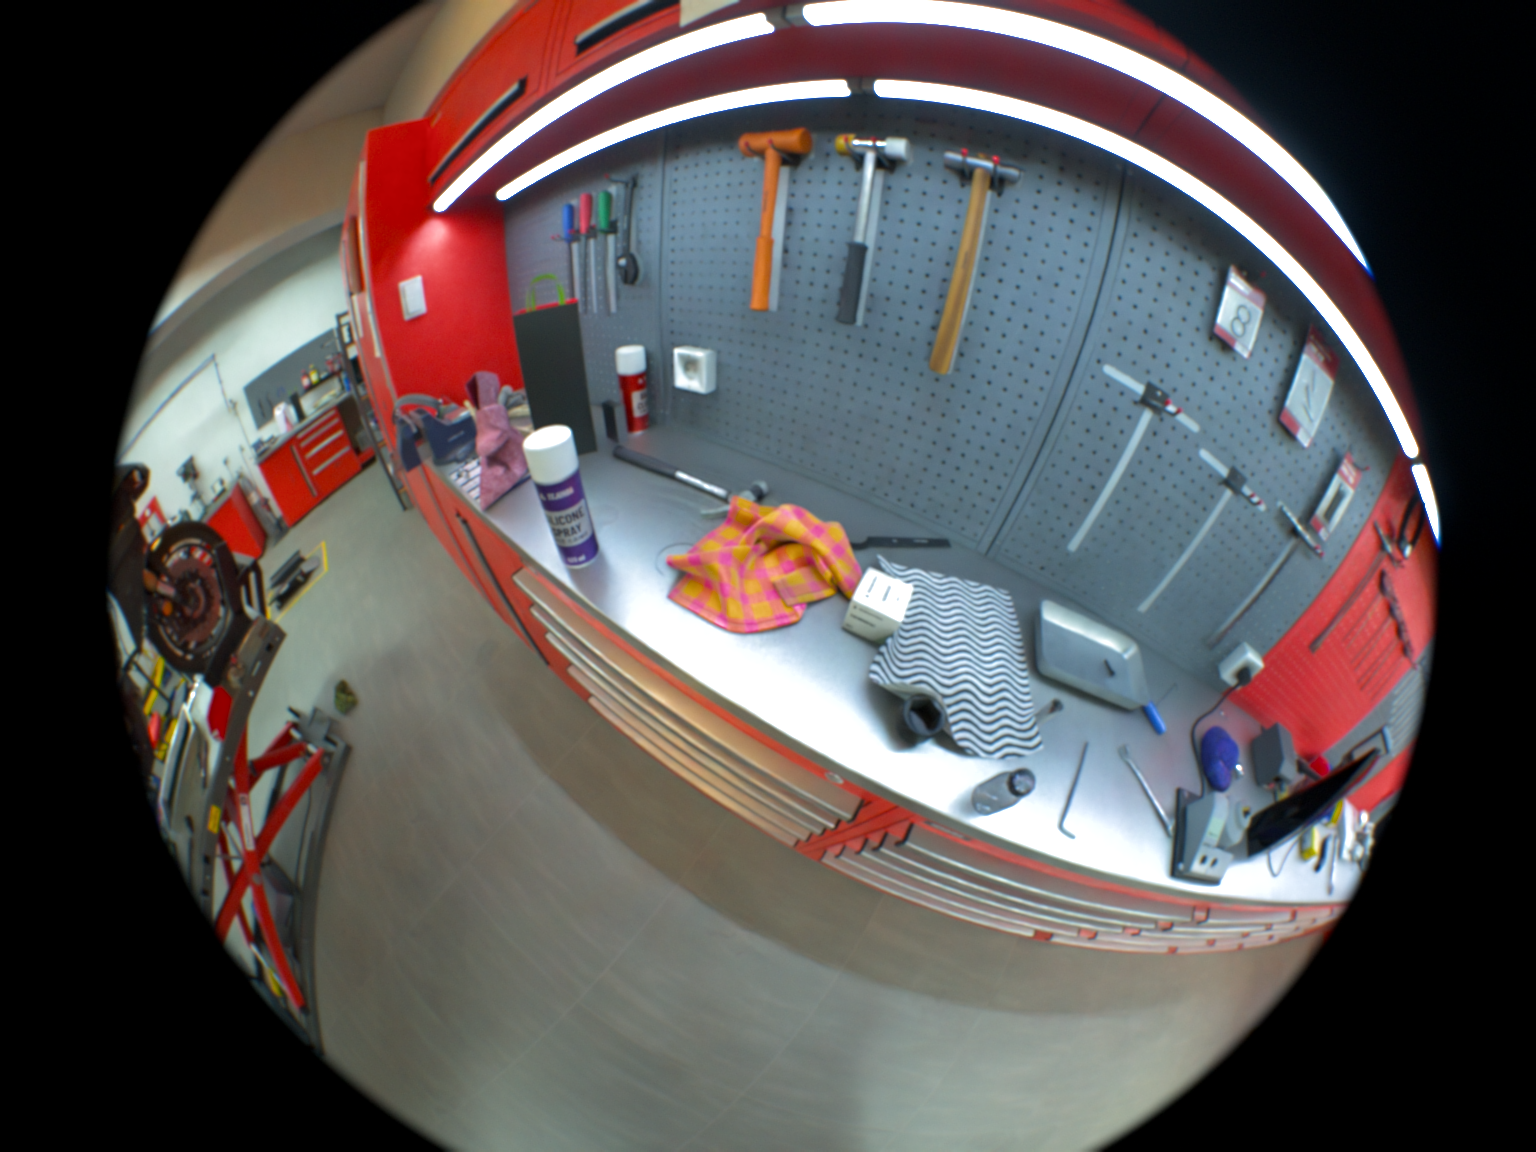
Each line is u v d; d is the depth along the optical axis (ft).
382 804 2.556
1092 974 1.643
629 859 3.092
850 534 2.061
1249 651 1.024
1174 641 1.476
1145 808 0.941
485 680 4.255
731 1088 1.206
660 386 2.582
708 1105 0.979
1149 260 0.694
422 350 2.251
